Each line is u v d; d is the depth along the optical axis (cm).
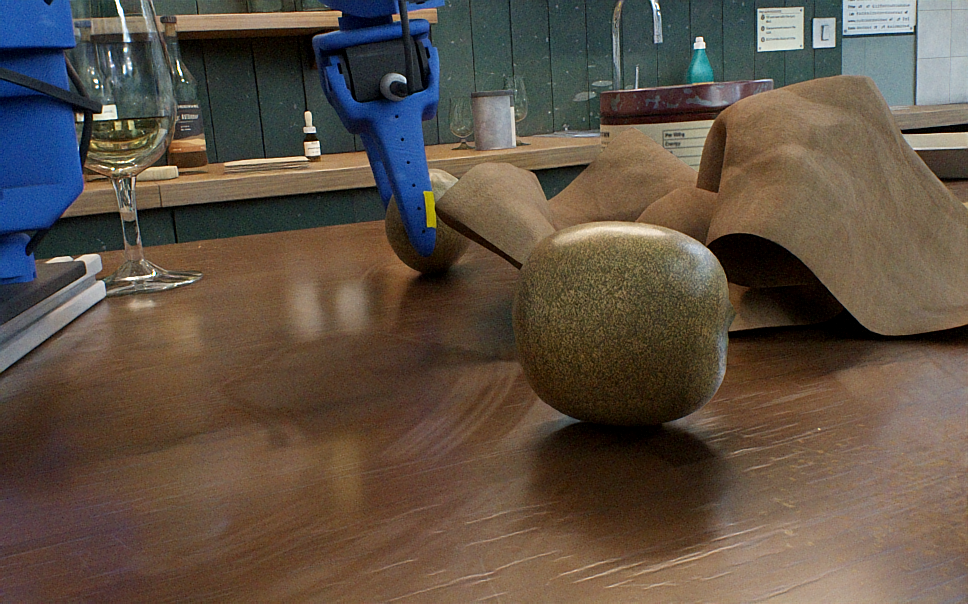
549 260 20.8
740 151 30.8
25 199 30.1
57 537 18.2
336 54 40.5
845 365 25.5
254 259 51.3
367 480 19.9
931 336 27.6
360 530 17.6
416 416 23.7
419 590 15.3
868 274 29.0
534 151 188.3
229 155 221.2
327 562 16.4
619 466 19.7
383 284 41.6
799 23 280.3
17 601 15.8
